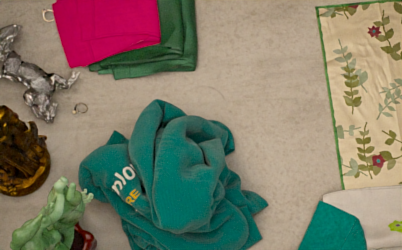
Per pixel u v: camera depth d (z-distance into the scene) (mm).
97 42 1732
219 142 1622
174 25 1735
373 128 1704
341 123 1706
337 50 1747
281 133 1701
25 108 1711
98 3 1751
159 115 1623
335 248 1624
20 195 1658
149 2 1740
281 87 1726
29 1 1772
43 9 1762
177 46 1721
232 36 1754
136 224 1598
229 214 1603
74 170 1679
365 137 1699
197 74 1732
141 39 1724
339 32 1757
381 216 1651
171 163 1534
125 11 1739
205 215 1534
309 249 1633
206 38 1753
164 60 1732
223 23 1761
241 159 1686
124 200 1580
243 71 1734
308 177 1678
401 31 1758
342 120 1708
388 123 1707
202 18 1764
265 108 1714
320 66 1738
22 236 1379
